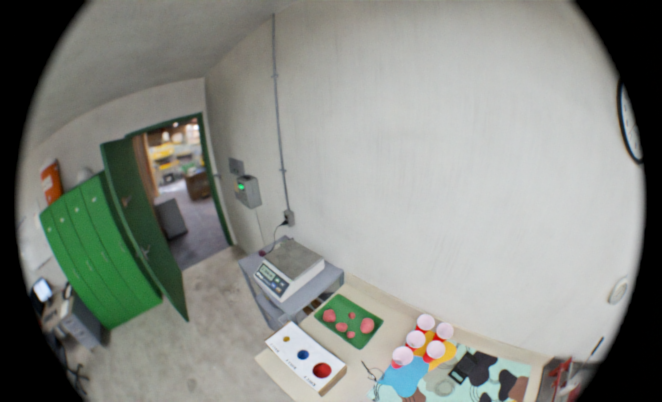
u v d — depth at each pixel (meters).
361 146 0.821
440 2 0.346
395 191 0.788
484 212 0.553
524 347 0.455
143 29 0.388
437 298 0.802
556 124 0.269
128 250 1.360
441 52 0.451
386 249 0.928
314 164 1.061
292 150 1.148
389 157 0.751
